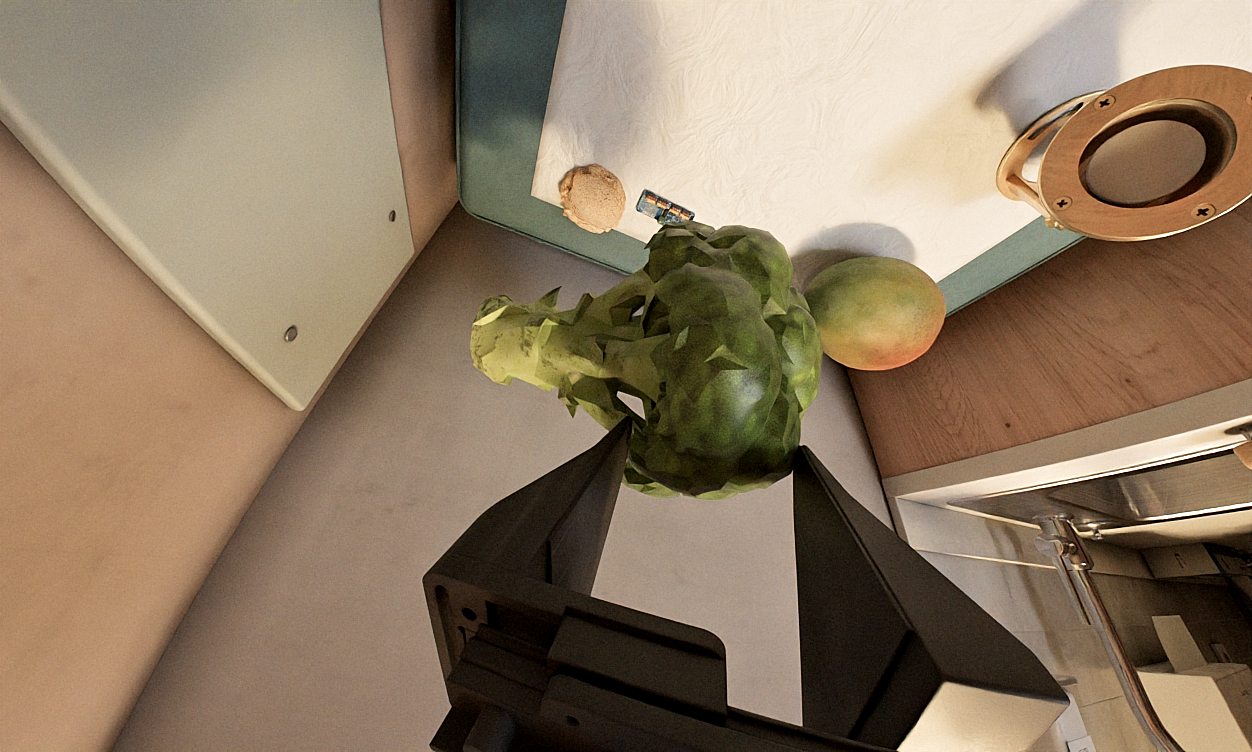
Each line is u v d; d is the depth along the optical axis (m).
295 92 0.157
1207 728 0.398
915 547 0.441
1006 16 0.202
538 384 0.189
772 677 0.304
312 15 0.150
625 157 0.311
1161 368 0.281
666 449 0.105
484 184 0.347
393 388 0.308
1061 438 0.334
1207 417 0.247
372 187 0.246
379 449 0.279
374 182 0.247
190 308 0.142
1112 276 0.329
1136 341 0.301
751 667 0.302
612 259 0.414
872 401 0.558
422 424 0.302
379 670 0.212
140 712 0.160
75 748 0.128
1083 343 0.339
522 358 0.167
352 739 0.191
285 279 0.191
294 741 0.180
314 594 0.219
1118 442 0.294
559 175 0.332
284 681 0.192
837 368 0.620
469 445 0.309
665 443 0.102
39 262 0.092
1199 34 0.187
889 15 0.212
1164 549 0.697
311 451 0.259
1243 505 0.411
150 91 0.101
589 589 0.109
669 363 0.096
